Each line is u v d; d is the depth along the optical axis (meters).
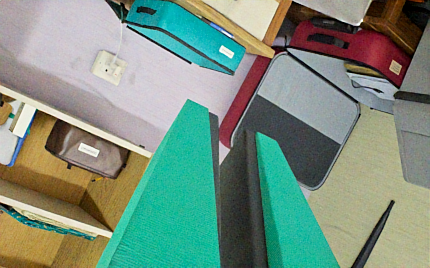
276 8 1.872
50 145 1.994
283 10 1.892
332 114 2.761
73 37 2.111
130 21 1.852
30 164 2.117
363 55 2.175
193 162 0.080
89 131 1.924
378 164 2.811
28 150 2.101
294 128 2.655
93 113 2.225
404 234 2.605
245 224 0.081
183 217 0.069
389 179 2.746
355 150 2.922
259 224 0.080
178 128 0.086
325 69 2.637
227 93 2.564
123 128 2.313
